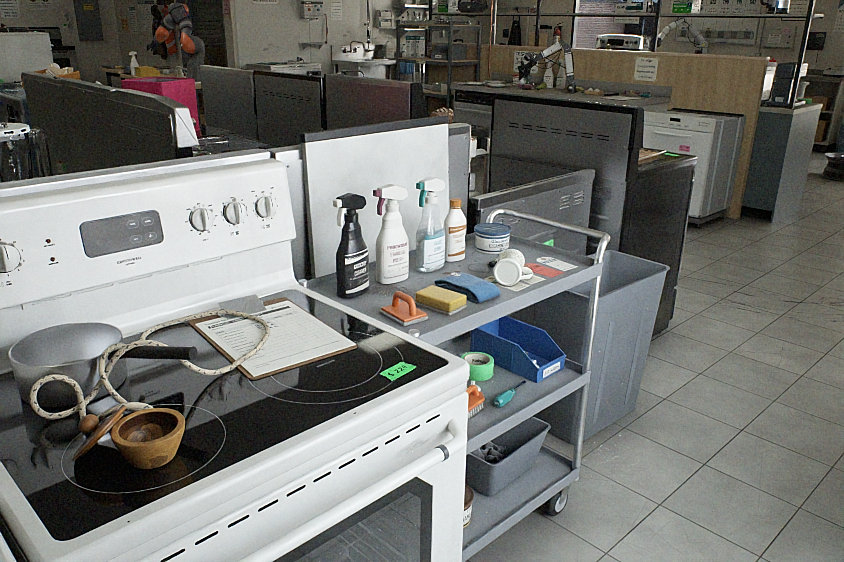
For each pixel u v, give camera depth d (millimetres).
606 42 10568
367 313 1671
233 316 1469
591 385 2553
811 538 2179
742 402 2953
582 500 2338
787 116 5300
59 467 986
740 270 4521
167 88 3620
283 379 1232
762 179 5544
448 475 1345
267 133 4674
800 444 2663
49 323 1309
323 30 10292
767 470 2507
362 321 1471
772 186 5501
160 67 8666
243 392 1188
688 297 4068
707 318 3784
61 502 915
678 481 2441
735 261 4690
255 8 9454
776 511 2297
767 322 3742
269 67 9118
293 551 1099
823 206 6122
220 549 989
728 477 2465
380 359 1308
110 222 1330
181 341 1371
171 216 1413
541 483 2181
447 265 2002
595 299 2014
